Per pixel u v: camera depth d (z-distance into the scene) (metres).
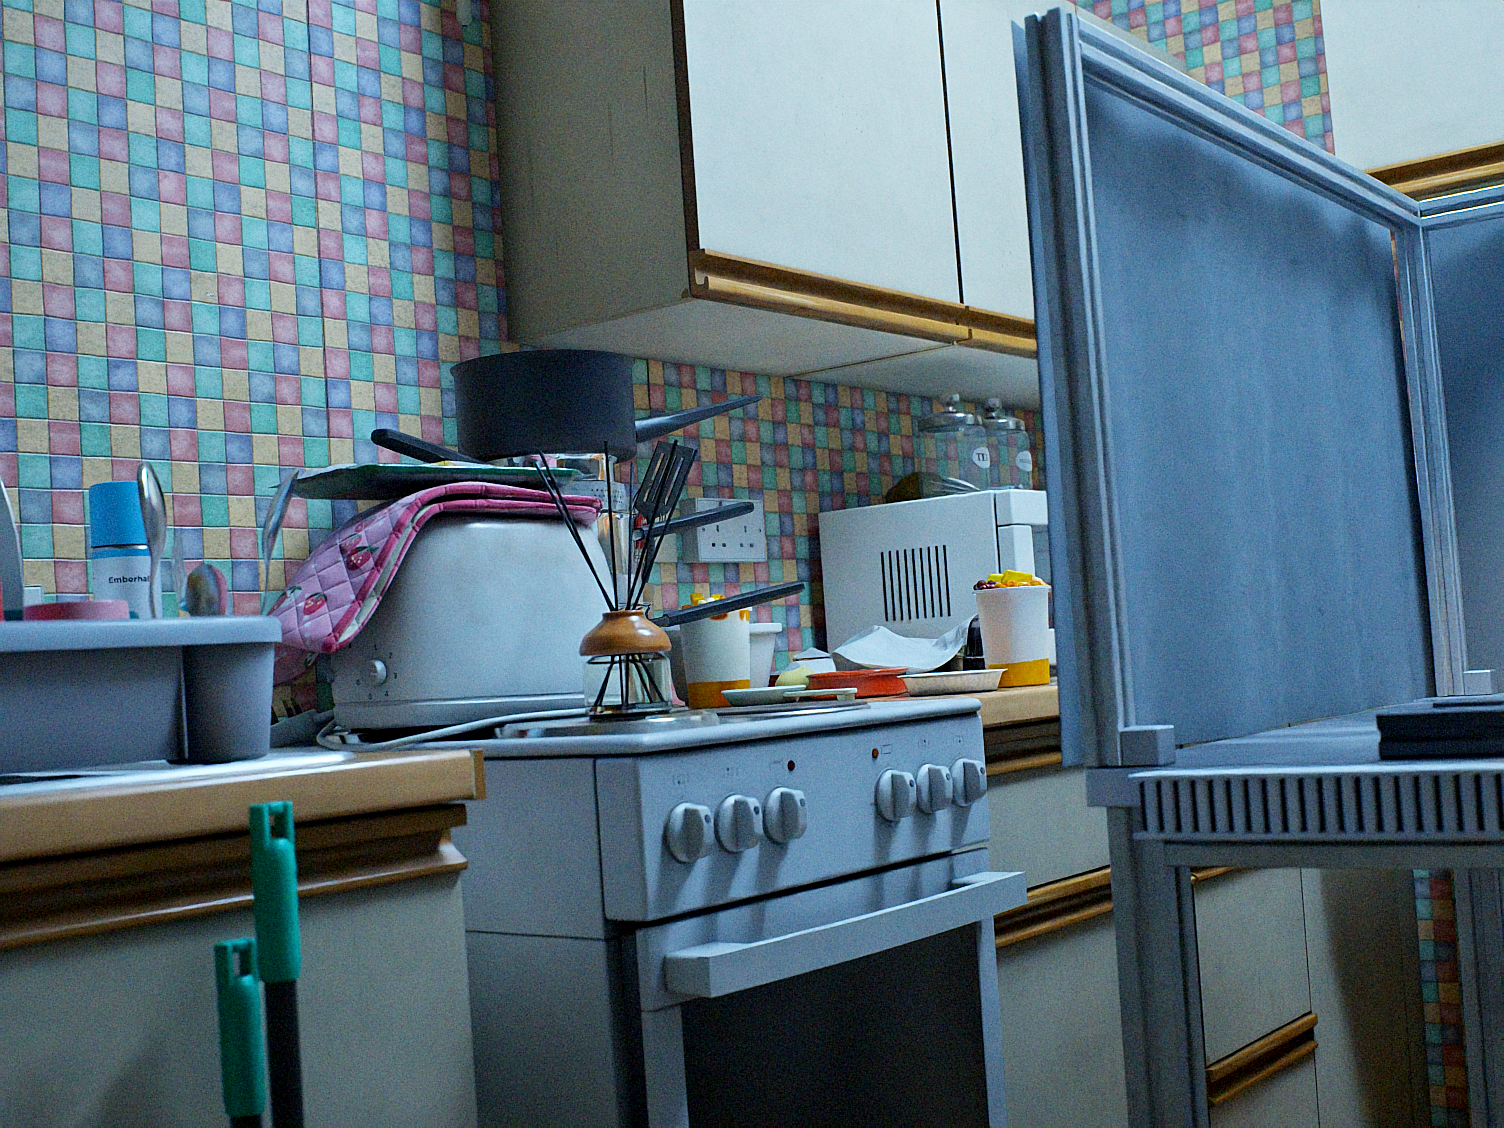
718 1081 1.383
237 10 1.895
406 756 1.234
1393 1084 2.697
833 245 2.185
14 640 1.071
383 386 2.012
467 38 2.160
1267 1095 2.330
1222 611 1.524
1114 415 1.386
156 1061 1.075
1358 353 1.888
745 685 2.043
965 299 2.421
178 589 1.290
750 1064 1.415
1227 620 1.528
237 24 1.894
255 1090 1.073
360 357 1.989
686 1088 1.353
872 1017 1.548
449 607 1.533
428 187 2.090
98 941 1.052
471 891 1.448
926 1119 1.600
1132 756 1.254
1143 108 1.454
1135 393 1.441
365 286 2.003
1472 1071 1.908
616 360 1.880
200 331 1.826
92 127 1.746
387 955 1.221
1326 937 2.532
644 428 1.980
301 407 1.919
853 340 2.333
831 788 1.524
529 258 2.148
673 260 2.004
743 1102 1.404
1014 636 2.007
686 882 1.368
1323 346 1.794
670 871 1.355
